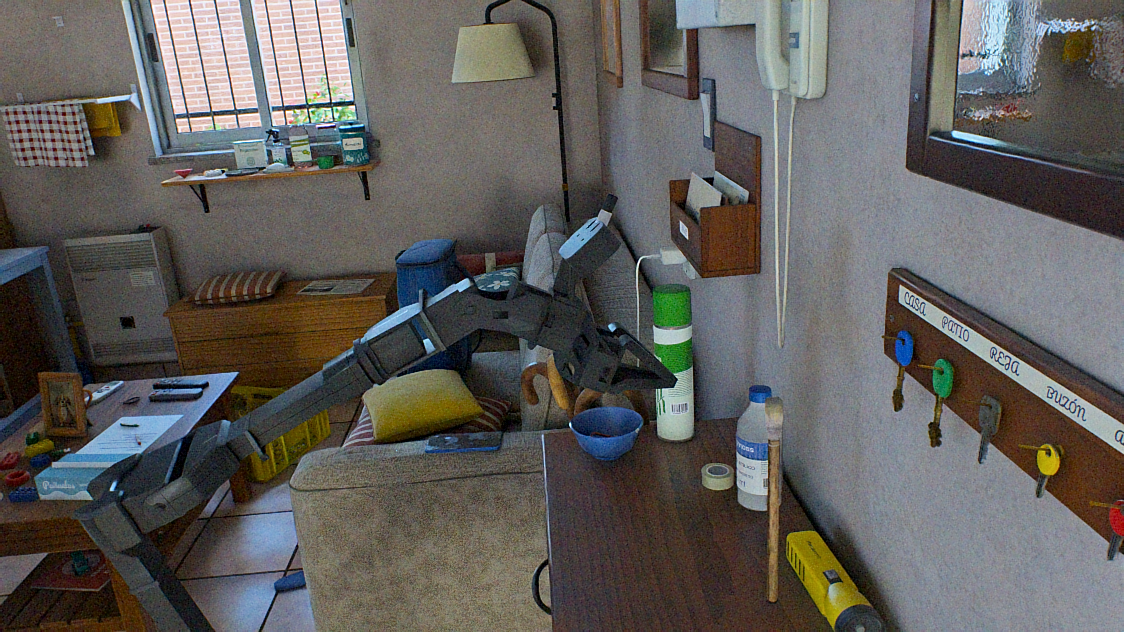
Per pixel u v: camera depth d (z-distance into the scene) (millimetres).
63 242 3626
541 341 761
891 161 763
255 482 2950
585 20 3581
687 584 948
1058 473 524
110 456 2074
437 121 3685
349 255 3854
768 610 896
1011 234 582
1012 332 582
